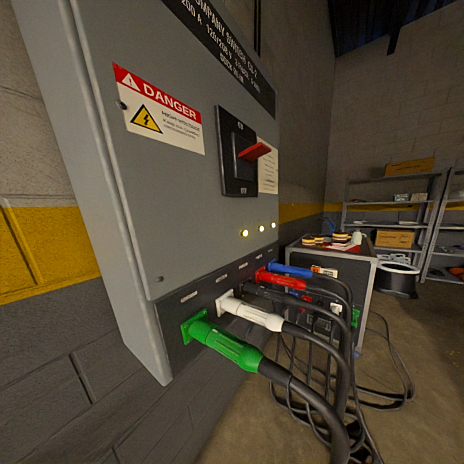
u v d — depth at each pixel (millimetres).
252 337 1016
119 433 417
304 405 844
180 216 274
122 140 196
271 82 481
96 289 347
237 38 342
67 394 326
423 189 2147
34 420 293
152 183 230
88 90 176
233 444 714
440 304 1619
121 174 199
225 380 809
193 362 611
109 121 184
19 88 245
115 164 194
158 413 508
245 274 481
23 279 267
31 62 245
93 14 165
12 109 242
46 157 273
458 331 1282
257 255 533
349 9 1747
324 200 2839
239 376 928
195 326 309
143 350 310
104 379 377
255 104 423
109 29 176
